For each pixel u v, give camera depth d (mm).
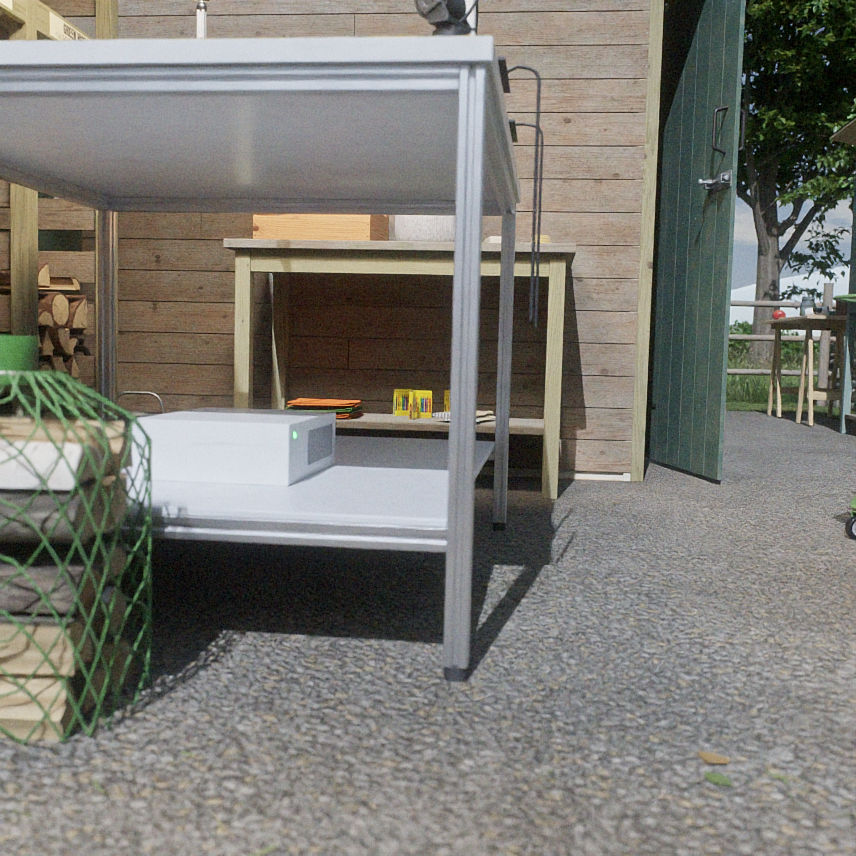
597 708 1291
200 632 1584
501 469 2551
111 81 1379
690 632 1658
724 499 3229
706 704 1316
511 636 1607
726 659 1515
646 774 1091
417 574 2034
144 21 3695
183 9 3675
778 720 1265
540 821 975
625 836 949
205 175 2236
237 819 963
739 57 3462
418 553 2244
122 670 1308
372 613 1725
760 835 958
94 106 1608
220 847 908
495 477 2546
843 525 2780
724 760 1127
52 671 1142
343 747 1143
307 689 1333
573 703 1307
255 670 1406
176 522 1409
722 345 3554
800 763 1132
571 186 3569
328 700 1294
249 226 3710
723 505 3097
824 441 5656
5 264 2549
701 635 1642
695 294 3804
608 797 1032
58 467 1143
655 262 4237
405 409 3575
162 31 3691
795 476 3919
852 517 2562
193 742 1146
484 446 2428
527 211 3598
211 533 1404
